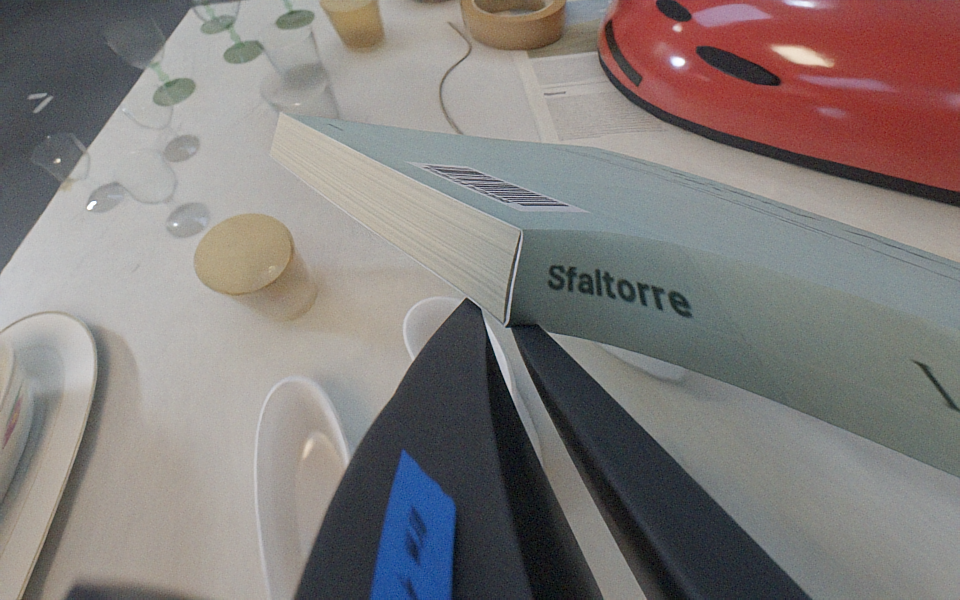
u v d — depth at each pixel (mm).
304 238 388
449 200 99
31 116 1987
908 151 308
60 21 2873
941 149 304
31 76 2323
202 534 276
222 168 487
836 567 248
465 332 77
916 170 311
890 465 260
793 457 259
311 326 318
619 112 397
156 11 2578
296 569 237
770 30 327
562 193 116
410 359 286
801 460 259
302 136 164
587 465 69
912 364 99
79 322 355
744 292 94
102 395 324
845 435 263
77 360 333
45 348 349
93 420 318
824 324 97
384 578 51
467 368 69
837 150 318
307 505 248
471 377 68
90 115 1862
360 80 545
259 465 237
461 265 90
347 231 382
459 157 151
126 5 2788
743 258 98
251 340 320
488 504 56
